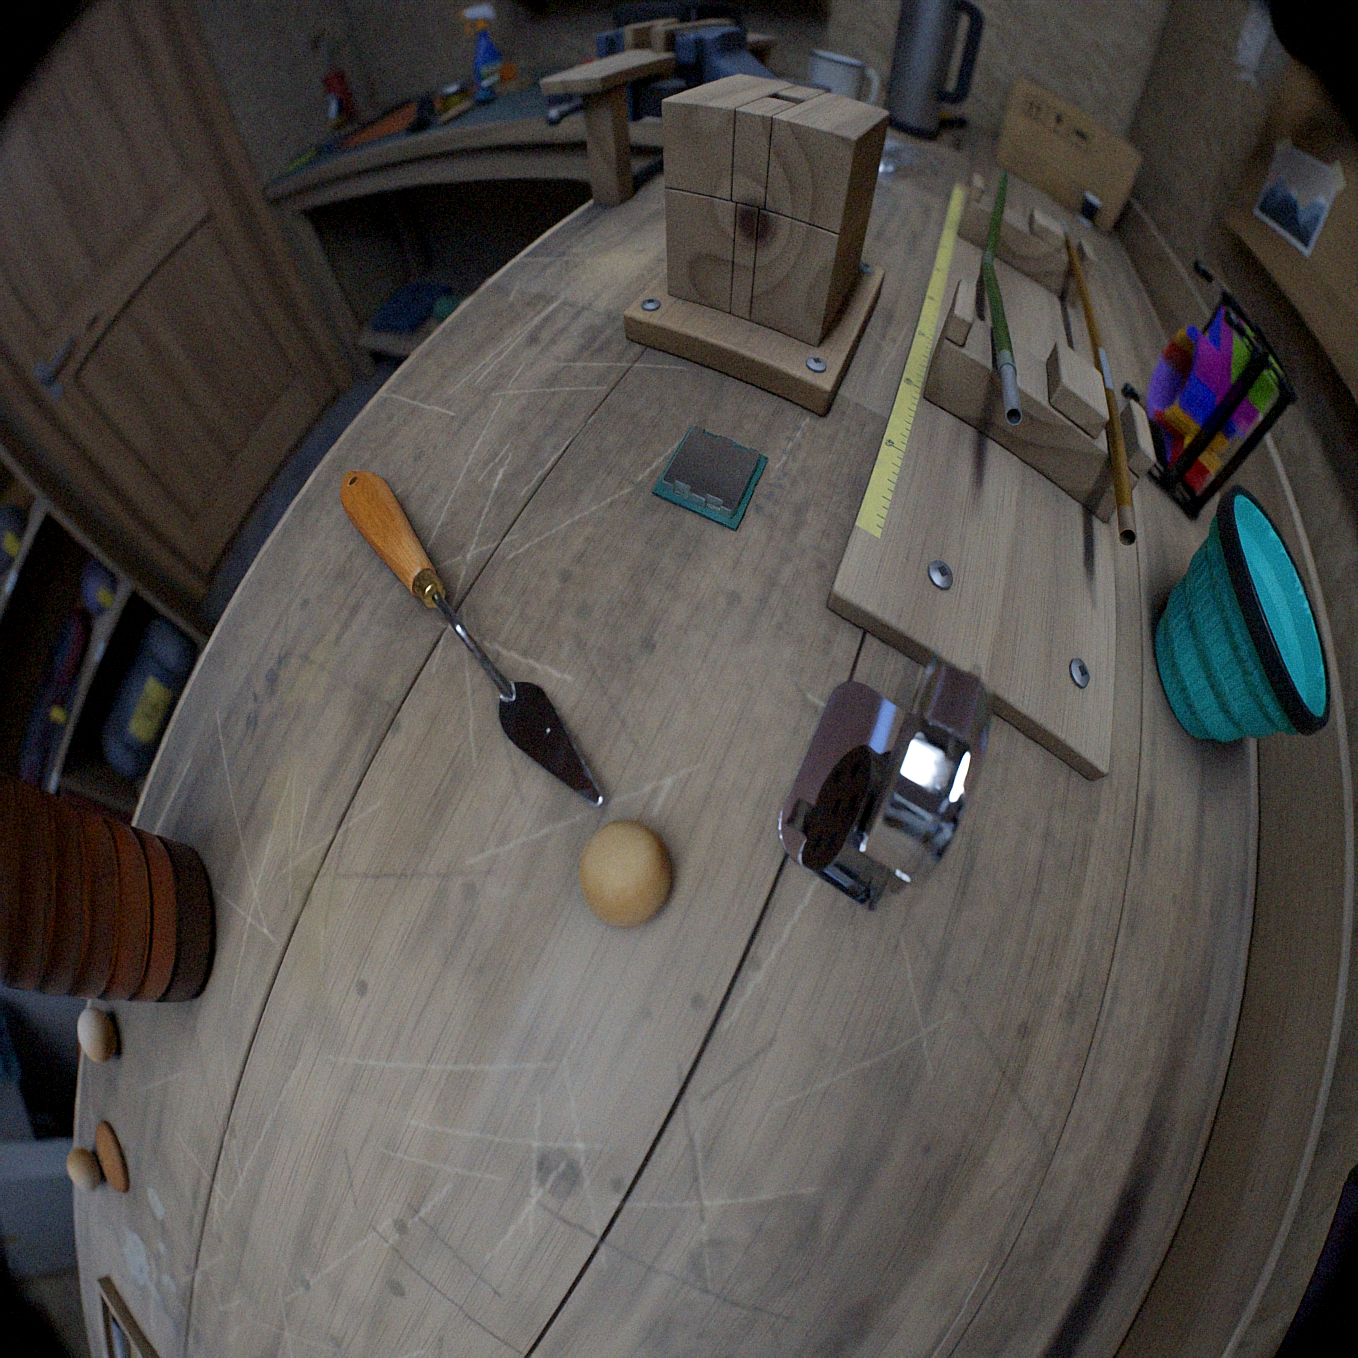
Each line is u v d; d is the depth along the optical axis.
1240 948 0.118
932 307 0.237
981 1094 0.121
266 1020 0.131
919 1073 0.127
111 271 0.489
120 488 0.845
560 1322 0.099
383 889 0.151
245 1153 0.109
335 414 1.566
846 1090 0.127
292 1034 0.131
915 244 0.292
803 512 0.197
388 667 0.178
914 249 0.288
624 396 0.223
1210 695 0.131
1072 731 0.150
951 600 0.168
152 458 0.945
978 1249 0.100
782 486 0.201
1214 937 0.124
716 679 0.173
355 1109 0.123
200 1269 0.076
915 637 0.164
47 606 0.634
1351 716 0.078
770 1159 0.121
